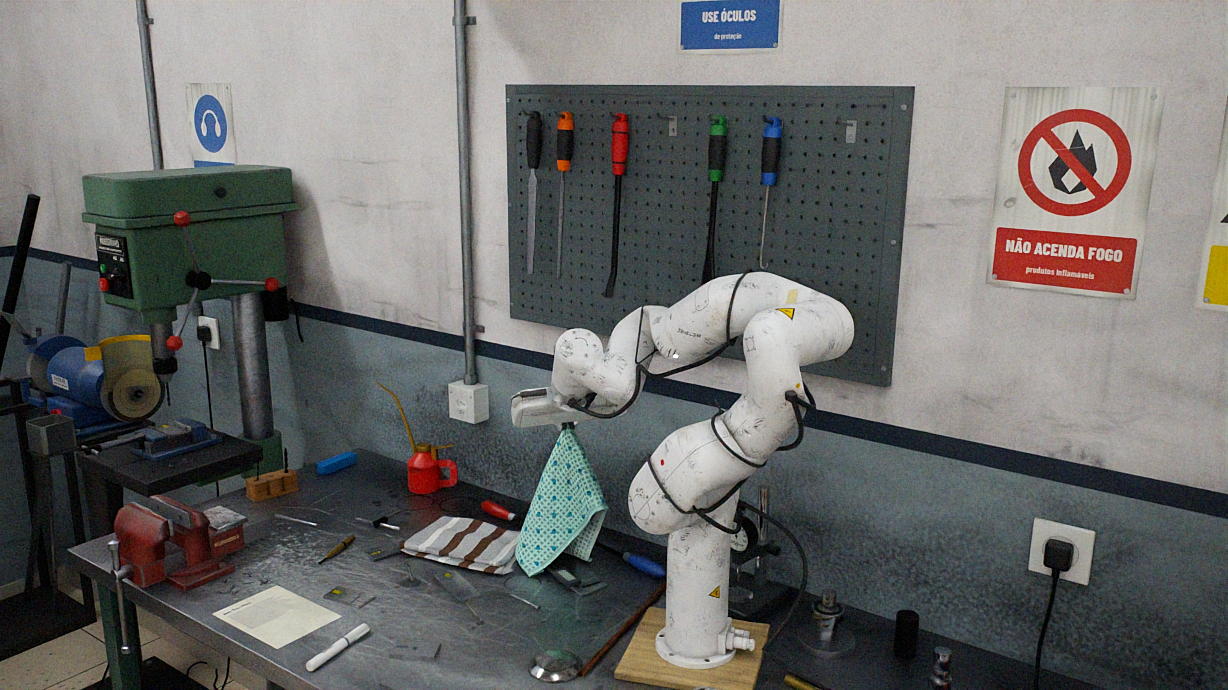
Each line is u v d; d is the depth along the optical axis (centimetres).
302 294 246.7
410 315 224.5
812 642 157.3
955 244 148.8
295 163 238.1
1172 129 129.2
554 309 196.2
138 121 275.5
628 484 196.1
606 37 178.4
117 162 286.4
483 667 152.4
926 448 157.9
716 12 164.3
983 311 148.3
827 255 159.5
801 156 158.7
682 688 146.6
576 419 174.0
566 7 182.3
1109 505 143.1
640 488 141.5
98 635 329.6
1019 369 146.9
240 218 225.6
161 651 320.6
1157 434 137.5
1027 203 141.4
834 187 156.5
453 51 200.9
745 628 161.3
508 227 199.1
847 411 164.8
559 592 175.2
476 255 208.4
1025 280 143.6
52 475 355.0
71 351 265.6
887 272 154.1
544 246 194.5
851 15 151.3
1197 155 128.2
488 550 188.3
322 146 231.0
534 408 167.8
